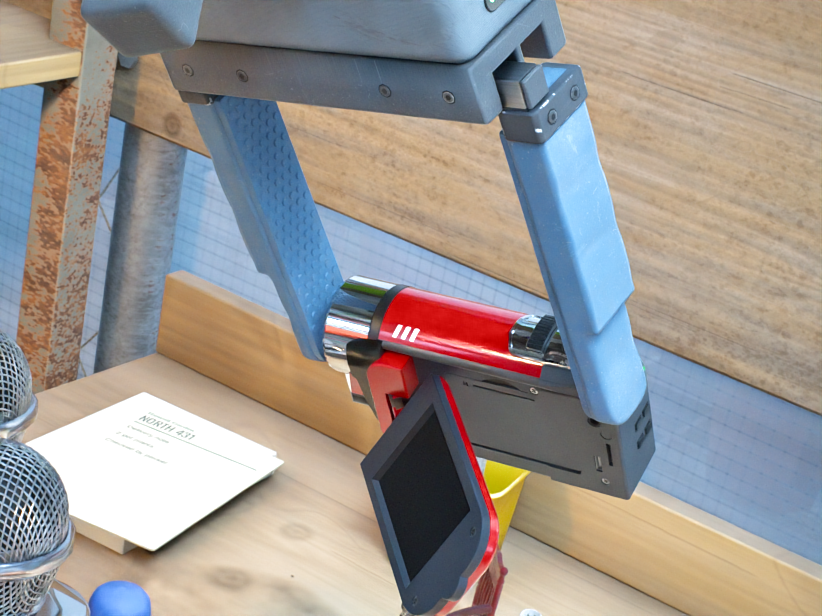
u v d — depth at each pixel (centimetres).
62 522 69.0
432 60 57.5
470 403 70.4
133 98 141.8
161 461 120.5
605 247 62.2
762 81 113.2
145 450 121.5
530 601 116.3
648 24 116.6
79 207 138.4
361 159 131.1
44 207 138.5
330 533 119.5
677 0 115.2
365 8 57.5
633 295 121.2
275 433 130.6
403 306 70.2
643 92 117.7
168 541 115.3
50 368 142.2
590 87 119.8
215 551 115.2
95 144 137.3
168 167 145.7
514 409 69.5
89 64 133.9
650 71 117.2
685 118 116.5
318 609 111.3
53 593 73.2
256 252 70.6
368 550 118.4
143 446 121.9
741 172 115.1
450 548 65.5
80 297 142.1
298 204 70.2
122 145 146.8
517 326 68.3
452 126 126.2
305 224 70.8
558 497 121.6
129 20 52.4
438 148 127.3
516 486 116.3
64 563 111.1
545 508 122.3
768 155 113.9
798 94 112.1
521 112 58.1
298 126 133.6
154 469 119.4
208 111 66.9
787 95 112.5
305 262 71.1
